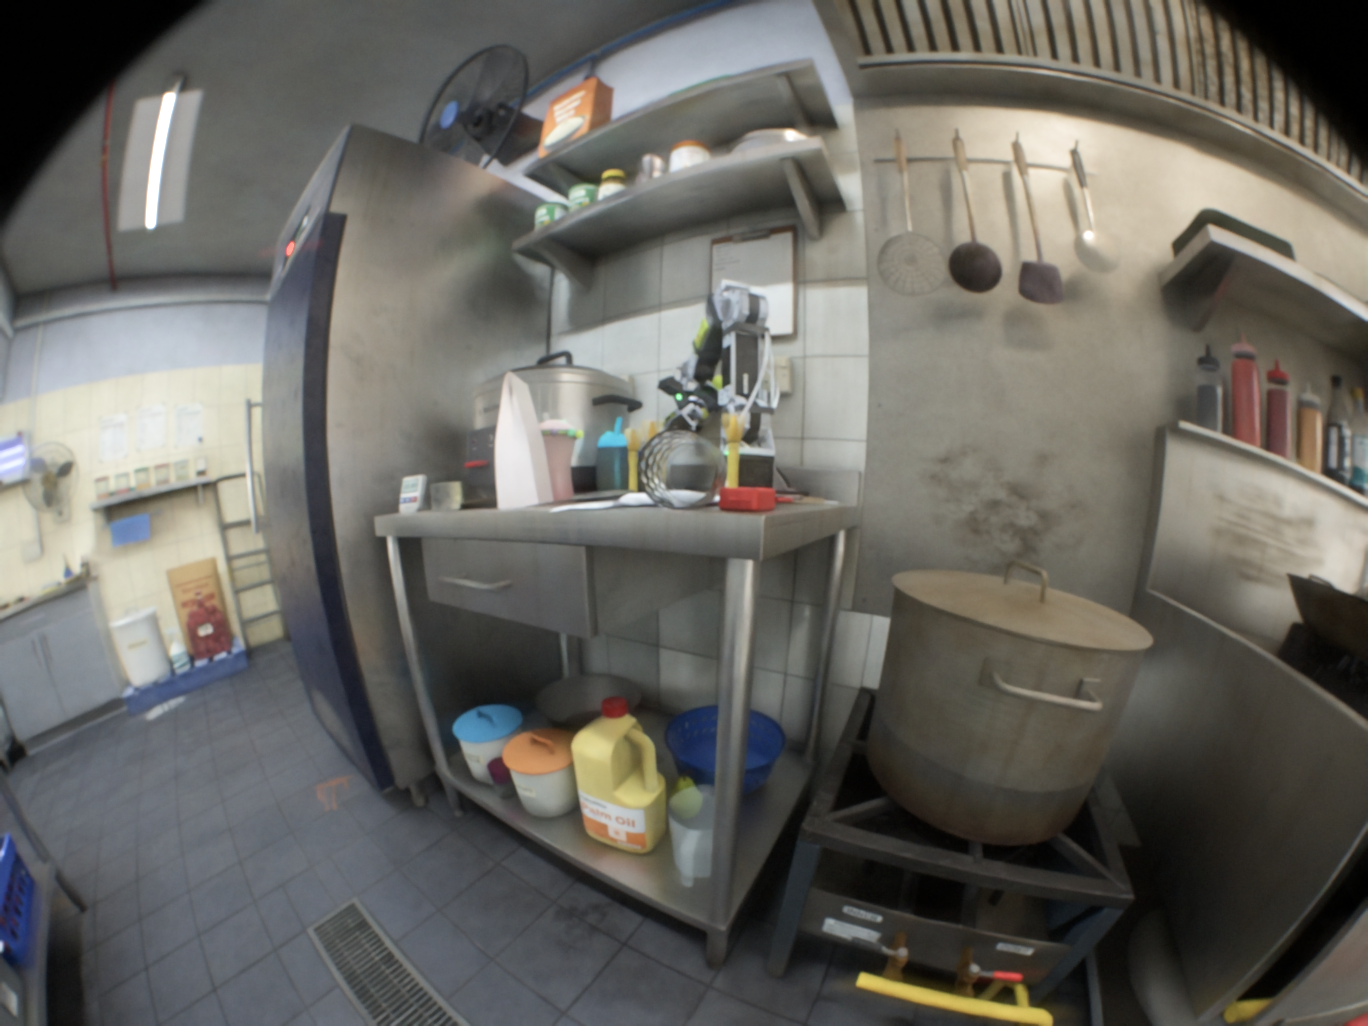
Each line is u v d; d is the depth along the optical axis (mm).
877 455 858
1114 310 483
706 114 578
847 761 689
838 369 831
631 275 962
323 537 730
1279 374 261
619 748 756
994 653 424
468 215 732
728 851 579
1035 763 419
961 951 479
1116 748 630
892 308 725
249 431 822
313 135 568
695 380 905
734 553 418
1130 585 655
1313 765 147
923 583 584
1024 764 426
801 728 1157
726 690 491
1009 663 413
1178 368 449
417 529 693
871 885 692
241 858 714
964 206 546
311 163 730
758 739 1153
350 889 758
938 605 481
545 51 590
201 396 1401
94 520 924
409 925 715
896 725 573
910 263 664
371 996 532
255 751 1167
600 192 706
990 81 307
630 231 855
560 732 970
